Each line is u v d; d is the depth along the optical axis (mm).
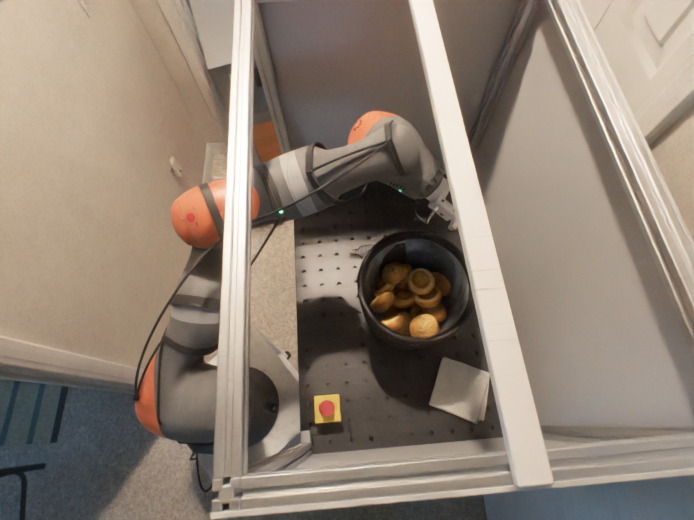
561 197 767
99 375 1184
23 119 971
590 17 794
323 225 1295
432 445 974
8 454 1761
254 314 1988
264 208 749
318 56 883
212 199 714
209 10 1303
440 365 1103
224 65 1203
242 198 532
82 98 1204
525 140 891
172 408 793
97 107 1277
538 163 843
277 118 1019
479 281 461
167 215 1735
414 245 1031
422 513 1637
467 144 539
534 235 887
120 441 1771
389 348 1133
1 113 908
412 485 395
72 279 1109
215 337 814
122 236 1373
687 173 562
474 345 1131
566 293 778
